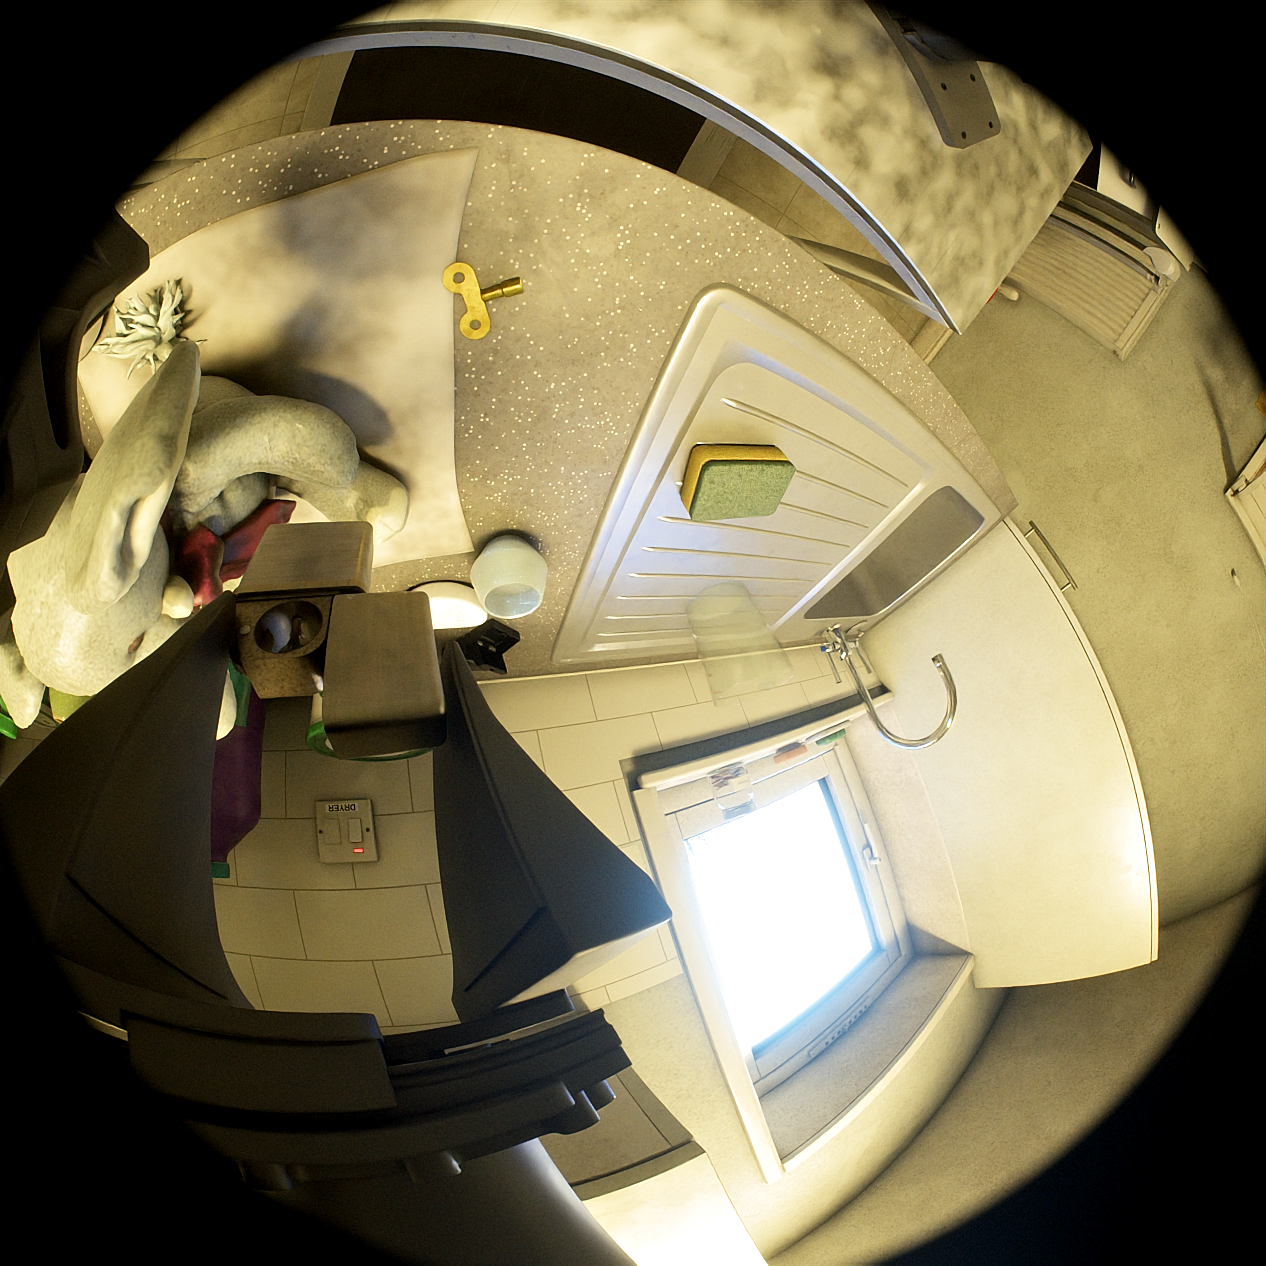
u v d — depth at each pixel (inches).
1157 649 13.88
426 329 5.61
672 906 17.60
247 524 4.88
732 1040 13.15
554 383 8.00
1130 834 9.07
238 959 6.64
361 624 2.65
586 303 6.32
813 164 3.17
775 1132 9.80
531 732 20.96
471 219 3.84
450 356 6.41
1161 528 11.98
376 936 11.53
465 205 3.52
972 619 26.63
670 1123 4.43
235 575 5.88
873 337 7.95
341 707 2.08
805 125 2.21
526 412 8.50
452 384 7.05
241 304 2.74
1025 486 29.09
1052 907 14.00
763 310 7.02
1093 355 13.39
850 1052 16.35
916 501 16.80
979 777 25.12
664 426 10.02
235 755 8.78
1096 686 14.95
